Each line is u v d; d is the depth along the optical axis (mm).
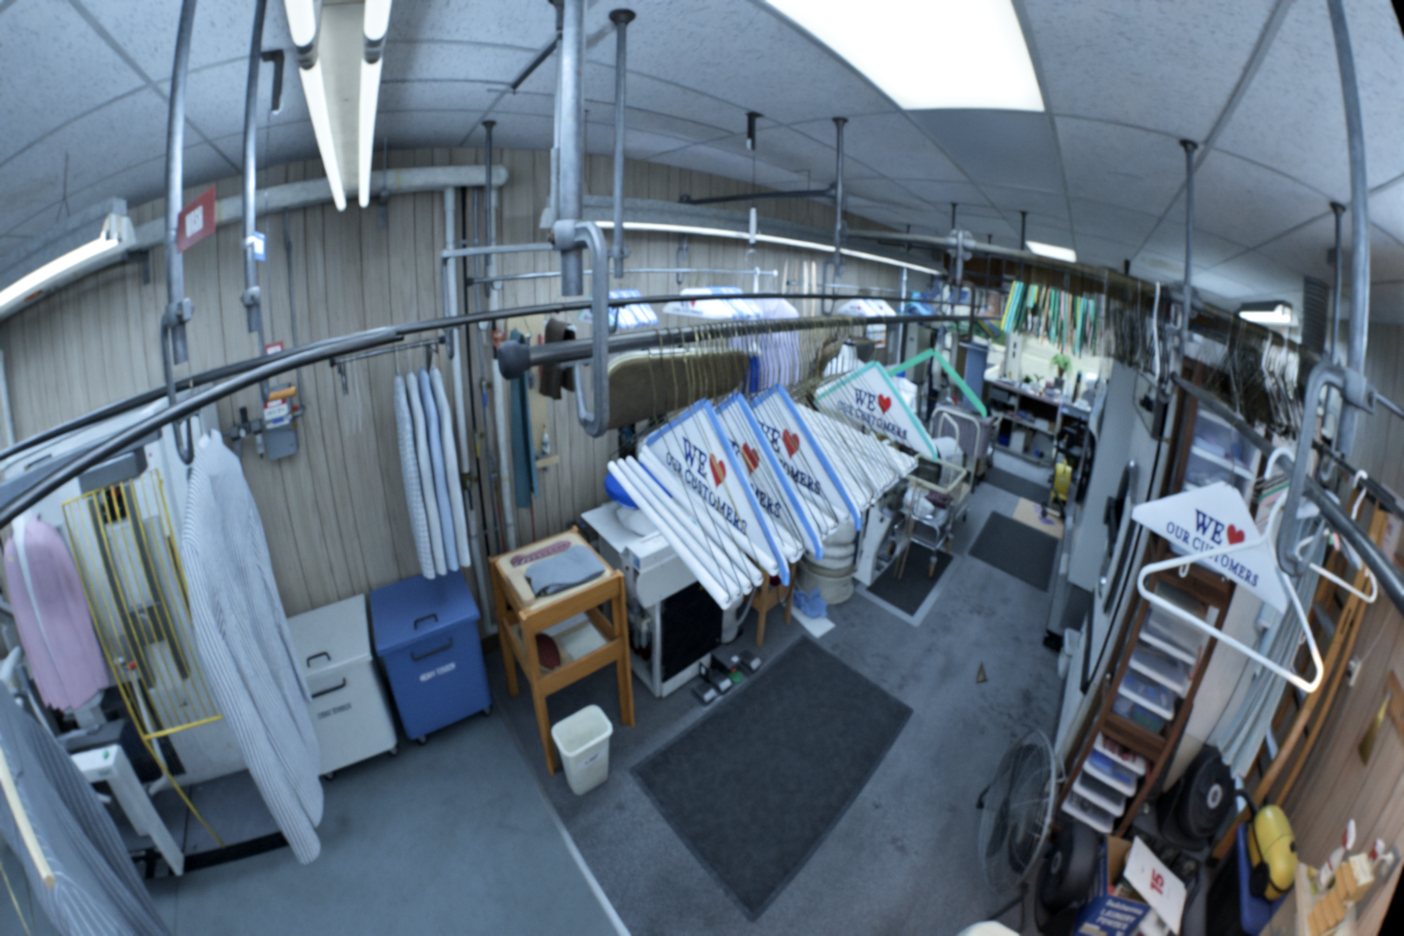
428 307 2155
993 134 1369
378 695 1838
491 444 2559
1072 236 2603
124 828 717
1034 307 1268
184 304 338
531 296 2534
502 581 2130
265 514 1722
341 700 1694
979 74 963
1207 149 559
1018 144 1364
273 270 1557
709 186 3199
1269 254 711
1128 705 1176
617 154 1070
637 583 2186
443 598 2183
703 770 2139
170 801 1040
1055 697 2186
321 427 1881
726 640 2911
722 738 2315
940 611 3136
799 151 2330
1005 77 915
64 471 167
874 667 2716
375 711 1824
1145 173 978
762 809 1931
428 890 1428
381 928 1211
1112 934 827
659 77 1422
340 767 1712
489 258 1901
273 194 1323
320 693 1579
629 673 2292
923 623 3040
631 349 567
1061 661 2351
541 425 2735
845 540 3180
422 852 1573
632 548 2248
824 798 1951
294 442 1727
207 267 1300
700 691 2556
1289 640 386
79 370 800
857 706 2446
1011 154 1505
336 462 1966
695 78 1425
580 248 479
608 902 1538
